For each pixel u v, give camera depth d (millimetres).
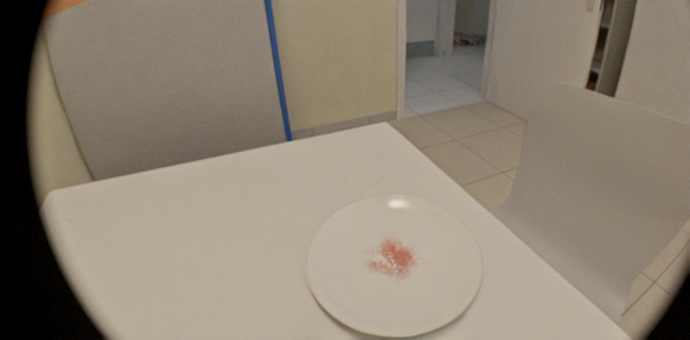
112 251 352
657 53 1533
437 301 291
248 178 510
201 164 552
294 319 285
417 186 480
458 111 2580
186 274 330
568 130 661
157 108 659
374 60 2194
